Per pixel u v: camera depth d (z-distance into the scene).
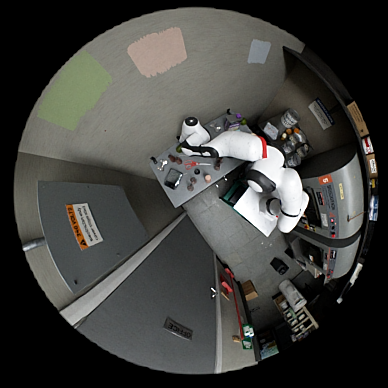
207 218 1.764
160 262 0.580
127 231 0.408
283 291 1.320
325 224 0.525
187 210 1.796
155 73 0.261
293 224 0.399
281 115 0.897
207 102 0.610
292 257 1.302
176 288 0.515
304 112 0.623
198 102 0.573
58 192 0.166
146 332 0.151
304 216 0.835
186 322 0.326
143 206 0.804
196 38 0.139
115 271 0.287
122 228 0.391
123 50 0.089
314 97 0.363
